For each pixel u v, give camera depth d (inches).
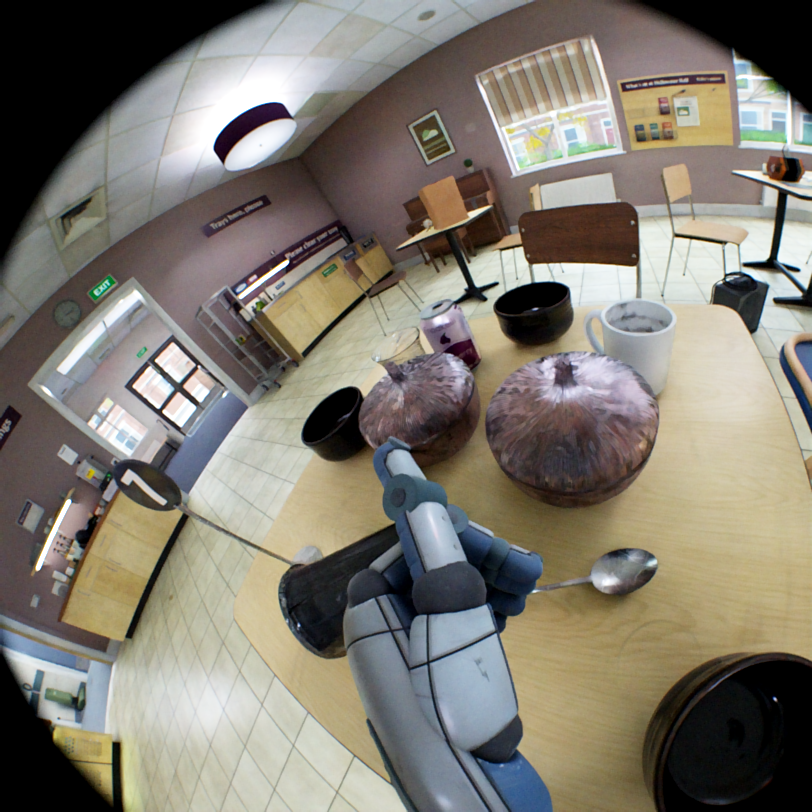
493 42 49.23
